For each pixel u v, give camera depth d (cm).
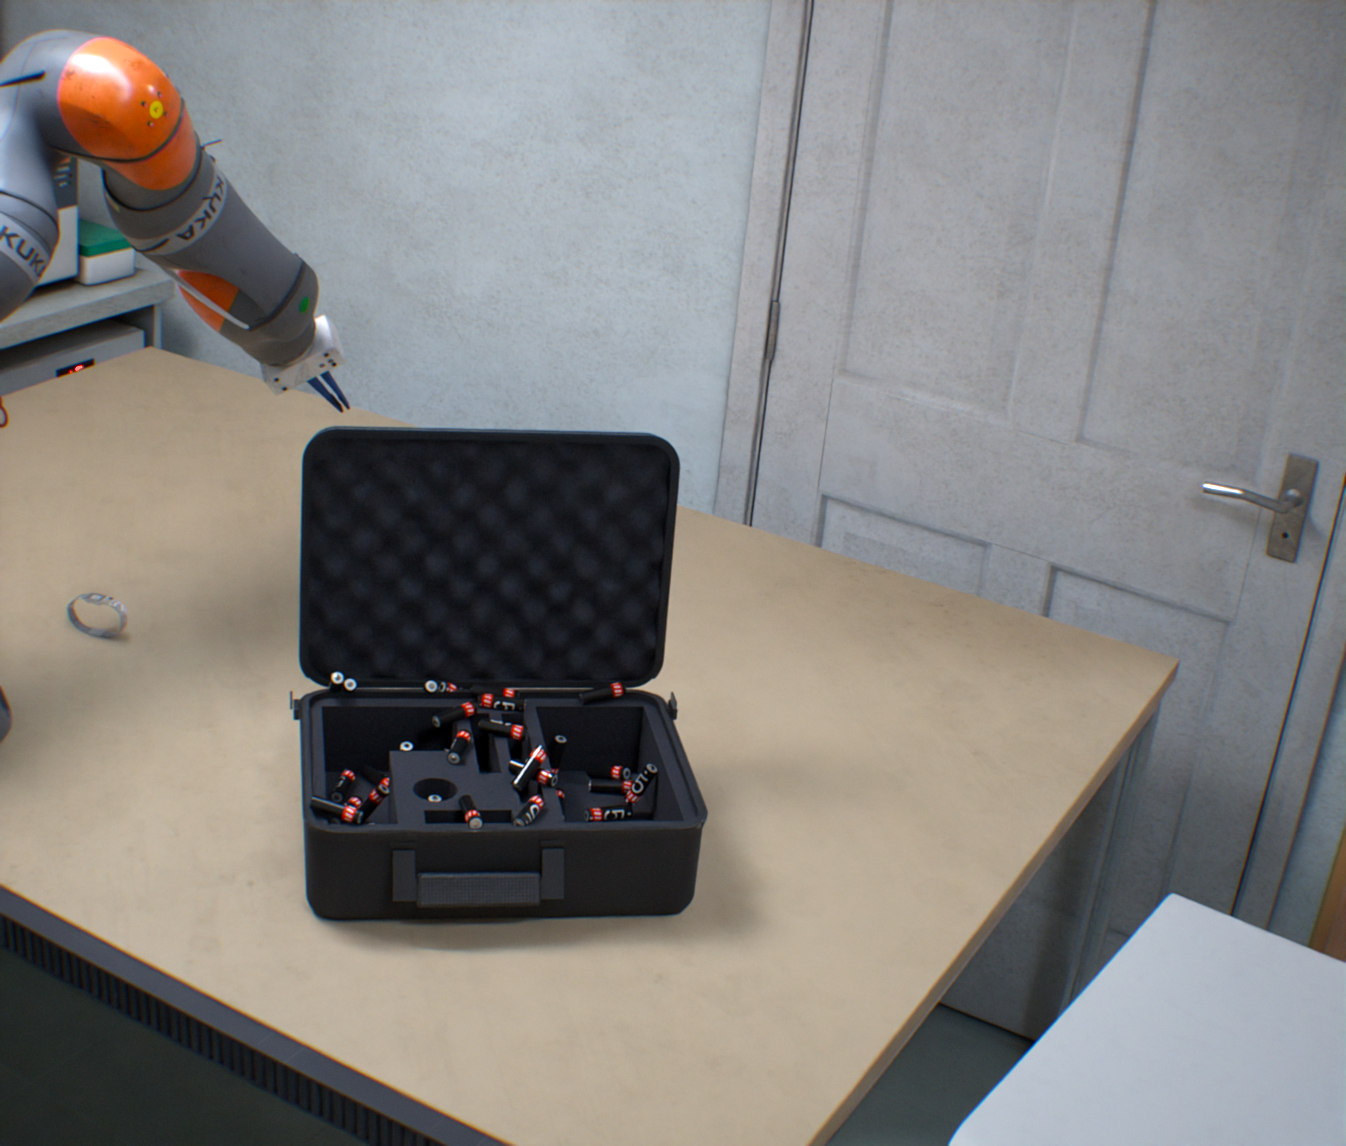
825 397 286.0
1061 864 290.4
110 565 243.7
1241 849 273.1
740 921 185.5
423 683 199.7
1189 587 265.0
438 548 196.5
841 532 292.6
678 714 223.0
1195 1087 157.4
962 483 278.7
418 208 314.0
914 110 264.2
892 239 272.4
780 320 285.8
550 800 183.6
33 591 234.6
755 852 197.3
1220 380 253.5
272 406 302.9
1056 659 246.4
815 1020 172.0
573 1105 157.8
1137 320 257.1
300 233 329.2
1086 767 220.6
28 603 231.4
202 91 331.0
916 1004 175.6
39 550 245.6
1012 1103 153.8
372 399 332.3
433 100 305.5
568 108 292.8
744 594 255.2
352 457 190.7
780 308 285.1
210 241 215.3
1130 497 265.5
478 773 186.8
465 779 185.5
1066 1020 165.0
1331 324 242.6
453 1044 163.6
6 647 220.4
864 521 290.3
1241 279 247.5
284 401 305.5
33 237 189.6
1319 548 253.0
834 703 229.3
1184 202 248.2
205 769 200.7
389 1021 165.5
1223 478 258.4
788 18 267.4
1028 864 200.5
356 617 197.3
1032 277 263.1
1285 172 239.7
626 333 300.5
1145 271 254.2
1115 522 267.9
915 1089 290.1
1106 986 170.2
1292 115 236.8
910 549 287.2
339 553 194.3
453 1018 167.0
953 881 195.7
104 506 260.7
